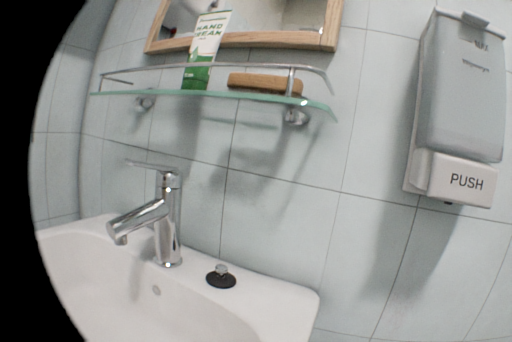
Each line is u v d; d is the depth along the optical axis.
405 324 0.349
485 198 0.223
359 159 0.350
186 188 0.415
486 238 0.312
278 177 0.377
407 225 0.341
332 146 0.357
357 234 0.357
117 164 0.460
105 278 0.332
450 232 0.327
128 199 0.457
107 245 0.335
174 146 0.416
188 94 0.250
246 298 0.311
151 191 0.437
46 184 0.389
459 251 0.324
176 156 0.416
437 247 0.332
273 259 0.388
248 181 0.387
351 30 0.337
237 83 0.282
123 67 0.445
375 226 0.351
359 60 0.339
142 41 0.428
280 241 0.383
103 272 0.333
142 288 0.326
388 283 0.352
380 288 0.355
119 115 0.451
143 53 0.427
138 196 0.448
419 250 0.339
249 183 0.387
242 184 0.390
